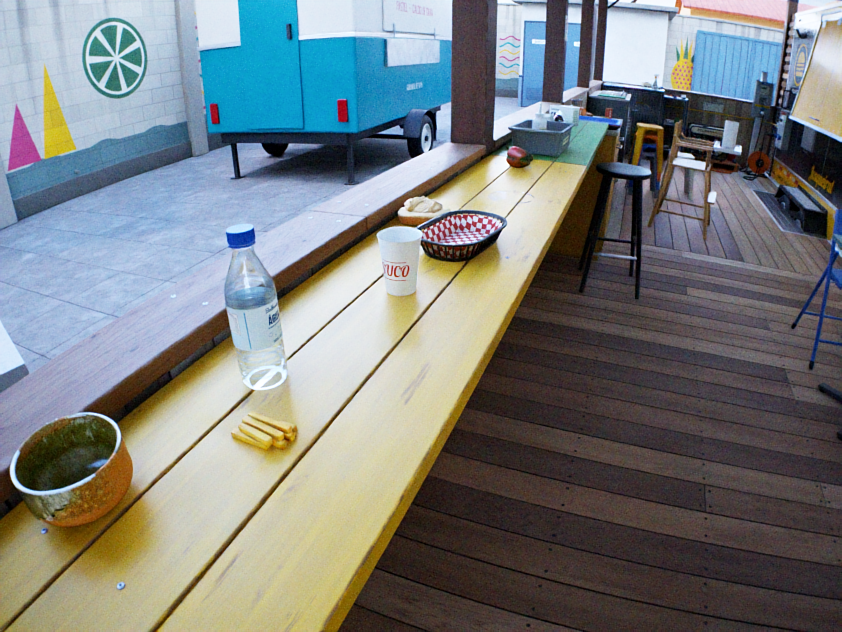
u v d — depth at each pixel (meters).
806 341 2.580
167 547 0.448
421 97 6.279
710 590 1.341
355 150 6.997
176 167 6.564
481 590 1.404
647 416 2.075
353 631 1.285
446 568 1.474
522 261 1.053
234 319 0.620
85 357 0.646
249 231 0.587
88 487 0.425
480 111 1.877
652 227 4.212
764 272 3.436
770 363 2.396
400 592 1.400
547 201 1.439
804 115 4.638
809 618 1.201
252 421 0.591
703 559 1.443
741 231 4.235
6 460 0.464
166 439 0.583
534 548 1.530
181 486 0.519
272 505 0.504
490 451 1.920
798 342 2.572
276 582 0.425
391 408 0.645
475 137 1.932
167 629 0.373
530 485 1.766
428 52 6.143
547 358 2.468
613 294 3.074
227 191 5.254
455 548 1.538
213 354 0.749
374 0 4.593
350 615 1.329
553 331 2.689
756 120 6.479
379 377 0.702
